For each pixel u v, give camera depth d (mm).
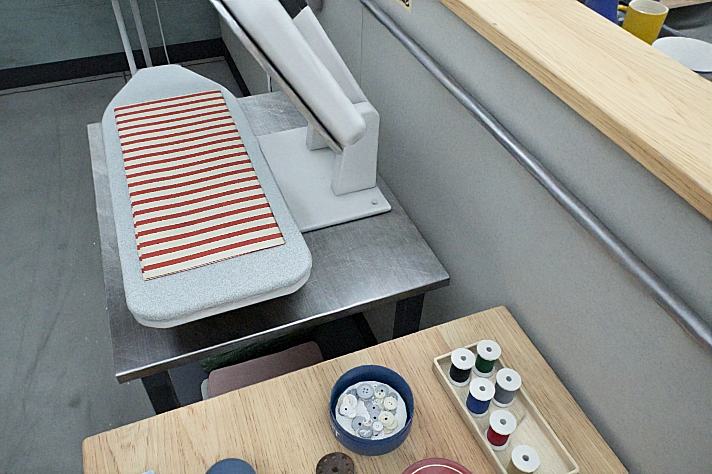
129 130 1014
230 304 772
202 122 1039
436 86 920
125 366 793
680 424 601
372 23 1098
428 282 916
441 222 1026
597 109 581
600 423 730
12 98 2674
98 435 699
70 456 1456
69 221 2081
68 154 2371
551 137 683
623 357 659
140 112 1057
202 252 802
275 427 712
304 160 1123
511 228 815
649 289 567
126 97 1100
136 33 2784
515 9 746
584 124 626
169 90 1122
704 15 3530
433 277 924
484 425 715
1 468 1430
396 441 678
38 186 2219
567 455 671
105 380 1615
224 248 809
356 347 1430
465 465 682
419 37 934
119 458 679
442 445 699
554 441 689
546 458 686
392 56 1049
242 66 2580
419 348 801
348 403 714
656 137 539
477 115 788
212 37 2936
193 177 924
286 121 1242
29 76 2731
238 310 868
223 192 899
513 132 753
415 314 1019
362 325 1702
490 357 735
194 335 833
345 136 654
